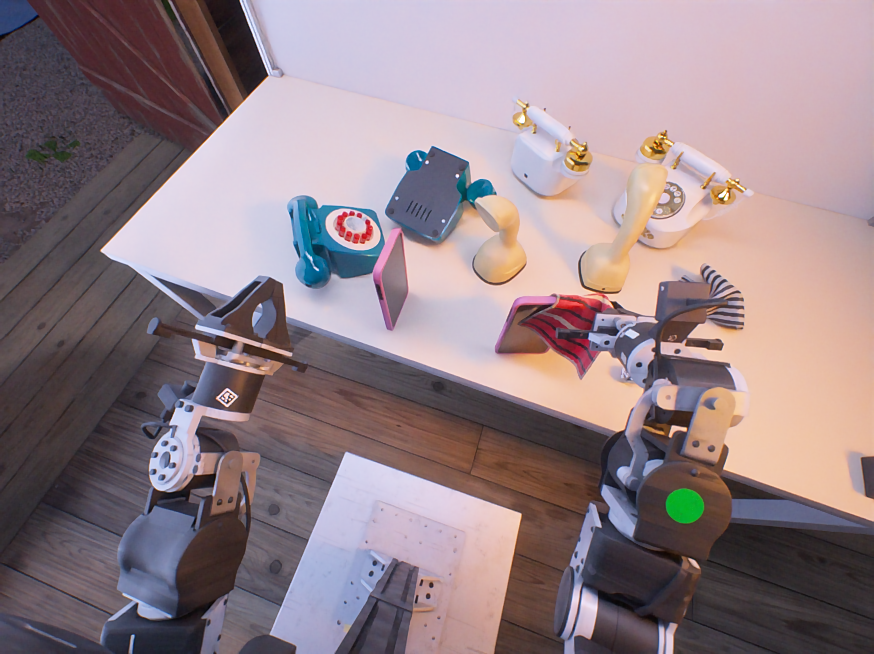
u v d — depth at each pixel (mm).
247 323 356
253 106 992
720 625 1113
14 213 1775
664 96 776
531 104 886
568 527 1222
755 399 657
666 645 279
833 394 664
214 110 1473
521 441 1341
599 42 735
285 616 727
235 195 850
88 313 1540
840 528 695
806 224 841
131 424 1344
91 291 1587
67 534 1189
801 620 1121
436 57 868
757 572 1175
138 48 1423
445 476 1284
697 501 258
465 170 739
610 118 851
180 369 1439
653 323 370
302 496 1249
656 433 328
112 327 1514
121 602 1114
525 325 568
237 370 344
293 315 716
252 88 1534
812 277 776
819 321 730
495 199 573
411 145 935
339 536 789
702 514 258
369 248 720
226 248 784
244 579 1143
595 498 1261
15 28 2464
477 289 749
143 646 286
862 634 1109
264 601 1121
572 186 881
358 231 711
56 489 1246
